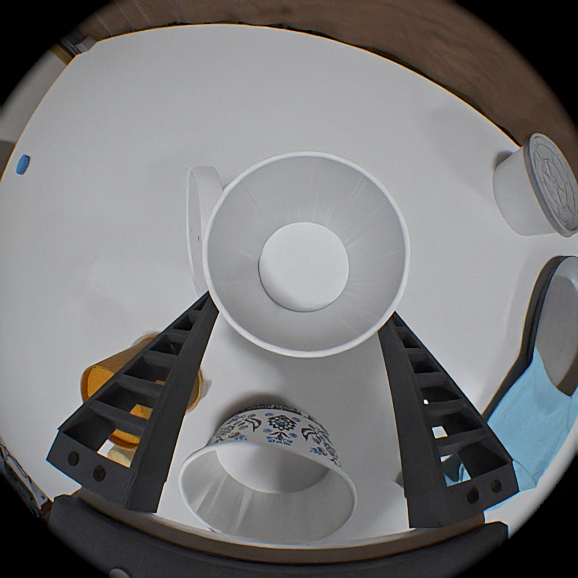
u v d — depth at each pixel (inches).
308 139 8.03
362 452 8.05
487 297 7.54
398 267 4.08
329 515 5.90
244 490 7.91
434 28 4.56
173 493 8.84
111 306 8.80
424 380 2.87
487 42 3.52
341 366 8.08
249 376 8.35
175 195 8.47
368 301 4.99
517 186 5.74
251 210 5.36
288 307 7.84
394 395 3.26
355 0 4.78
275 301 7.88
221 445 5.30
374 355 7.98
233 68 8.21
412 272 7.83
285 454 7.99
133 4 5.92
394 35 6.25
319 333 5.05
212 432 8.52
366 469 8.04
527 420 5.98
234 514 6.49
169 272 8.53
